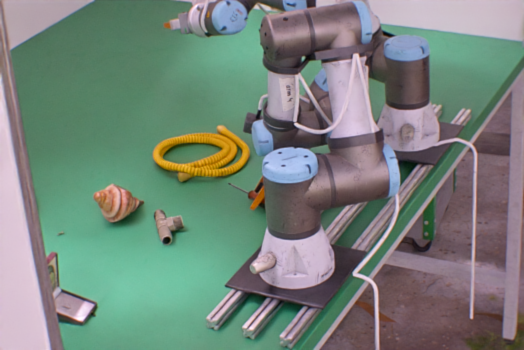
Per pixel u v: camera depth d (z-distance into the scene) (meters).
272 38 1.856
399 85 2.293
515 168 2.994
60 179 2.390
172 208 2.251
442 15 2.942
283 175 1.856
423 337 3.317
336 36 1.878
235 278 1.970
